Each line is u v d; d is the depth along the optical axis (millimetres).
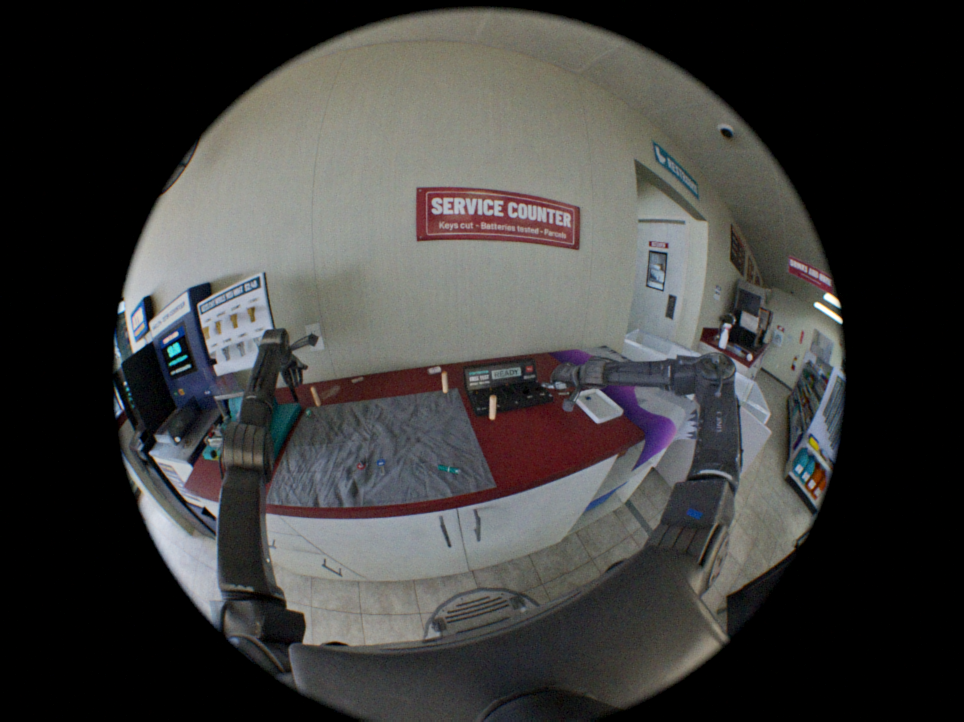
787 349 1826
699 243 1163
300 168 401
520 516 570
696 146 437
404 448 532
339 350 807
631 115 474
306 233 555
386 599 659
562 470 468
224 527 81
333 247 622
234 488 127
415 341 889
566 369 629
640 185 1546
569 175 692
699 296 1364
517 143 582
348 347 814
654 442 566
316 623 388
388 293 771
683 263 1498
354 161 476
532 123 530
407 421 627
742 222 938
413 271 761
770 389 2029
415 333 874
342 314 749
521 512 557
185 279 314
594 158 653
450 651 54
